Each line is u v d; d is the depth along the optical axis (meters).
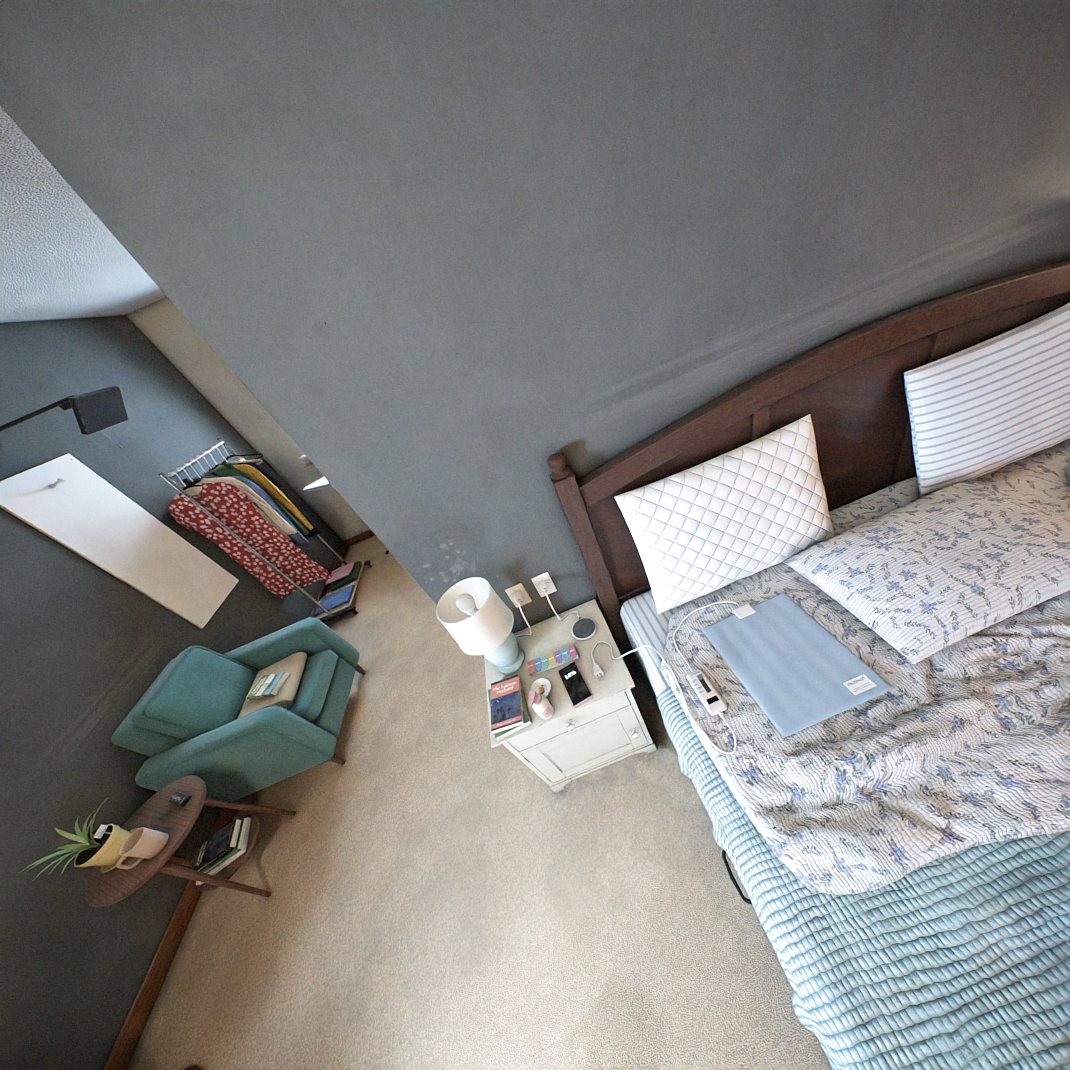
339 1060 1.174
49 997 1.250
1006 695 0.796
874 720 0.847
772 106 0.756
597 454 1.124
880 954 0.622
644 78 0.689
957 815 0.693
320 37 0.578
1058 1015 0.535
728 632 1.107
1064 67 0.839
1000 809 0.680
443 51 0.615
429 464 1.016
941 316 1.058
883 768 0.756
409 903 1.427
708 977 1.058
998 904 0.615
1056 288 1.097
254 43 0.567
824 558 1.083
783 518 1.130
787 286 0.972
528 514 1.190
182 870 1.392
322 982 1.334
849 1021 0.586
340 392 0.865
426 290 0.793
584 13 0.628
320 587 3.397
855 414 1.211
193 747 1.636
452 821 1.599
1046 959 0.570
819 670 0.945
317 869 1.634
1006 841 0.668
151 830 1.325
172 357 2.830
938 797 0.716
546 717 1.157
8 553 1.593
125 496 2.120
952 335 1.124
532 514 1.194
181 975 1.498
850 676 0.912
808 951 0.650
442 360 0.878
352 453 0.950
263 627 2.645
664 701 1.071
